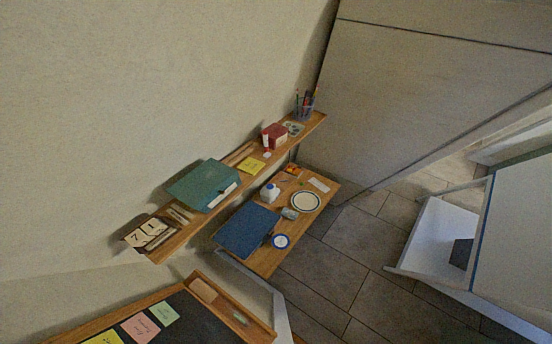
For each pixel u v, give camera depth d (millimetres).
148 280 587
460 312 1377
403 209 1871
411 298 1429
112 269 533
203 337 470
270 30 416
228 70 400
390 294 1445
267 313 925
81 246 410
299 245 1665
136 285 529
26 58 190
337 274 1527
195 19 286
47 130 239
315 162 1317
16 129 218
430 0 415
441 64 498
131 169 377
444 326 1318
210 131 488
